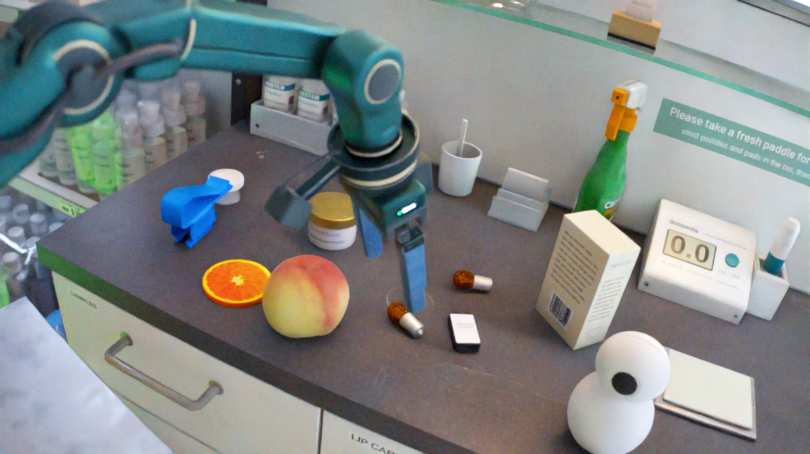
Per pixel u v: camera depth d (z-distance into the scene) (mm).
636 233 898
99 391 510
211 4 361
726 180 812
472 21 860
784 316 770
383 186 471
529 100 880
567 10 801
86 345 735
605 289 626
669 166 839
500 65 874
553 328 691
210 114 1122
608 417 501
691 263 764
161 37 318
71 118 302
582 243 631
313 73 427
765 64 722
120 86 321
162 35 317
